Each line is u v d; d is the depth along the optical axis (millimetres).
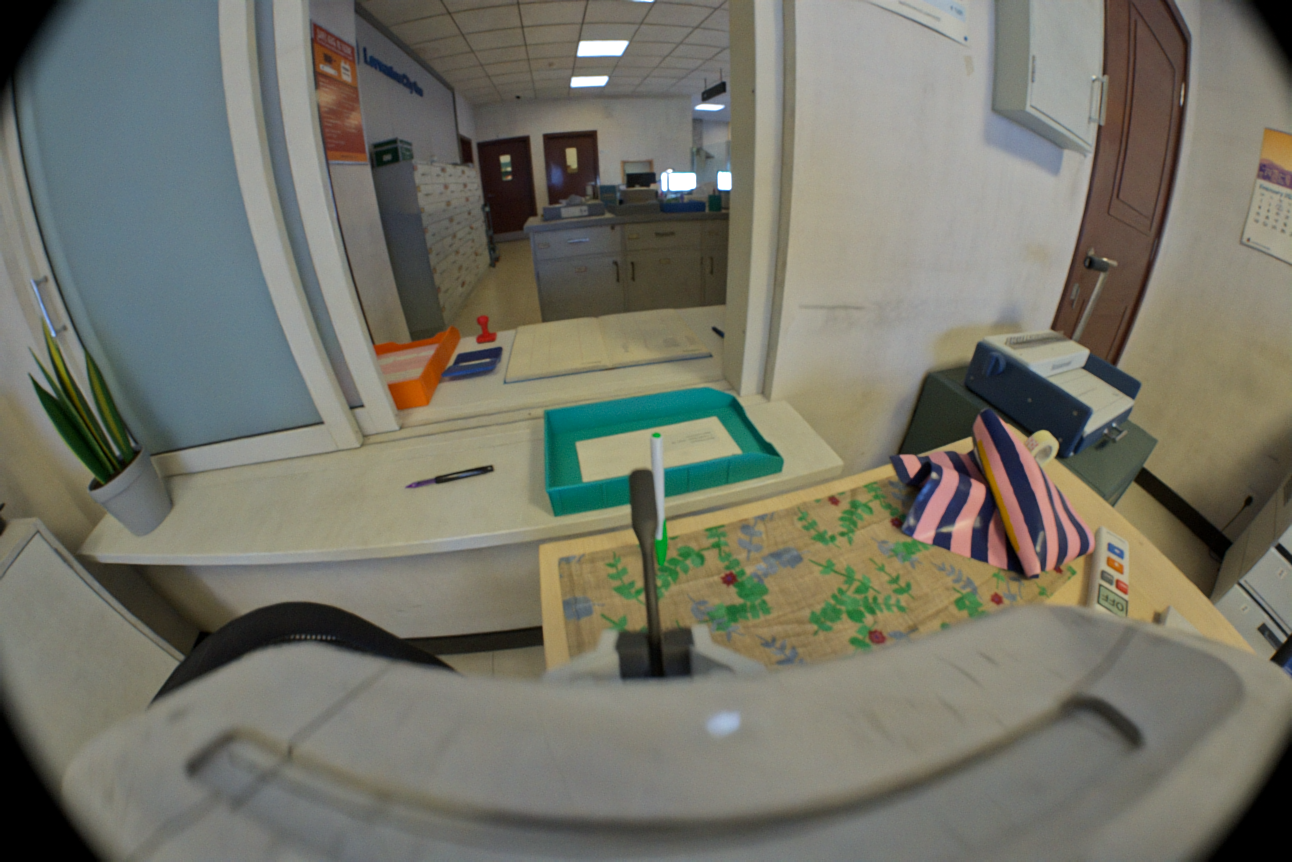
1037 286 697
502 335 968
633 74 4878
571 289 2181
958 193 525
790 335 601
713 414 624
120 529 332
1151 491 1042
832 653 250
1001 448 337
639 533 122
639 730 52
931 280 610
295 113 320
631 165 7115
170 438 442
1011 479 317
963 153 485
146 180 246
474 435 602
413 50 2667
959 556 306
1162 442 995
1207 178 547
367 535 417
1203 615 149
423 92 3161
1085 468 426
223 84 240
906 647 64
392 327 2232
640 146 6813
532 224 1949
